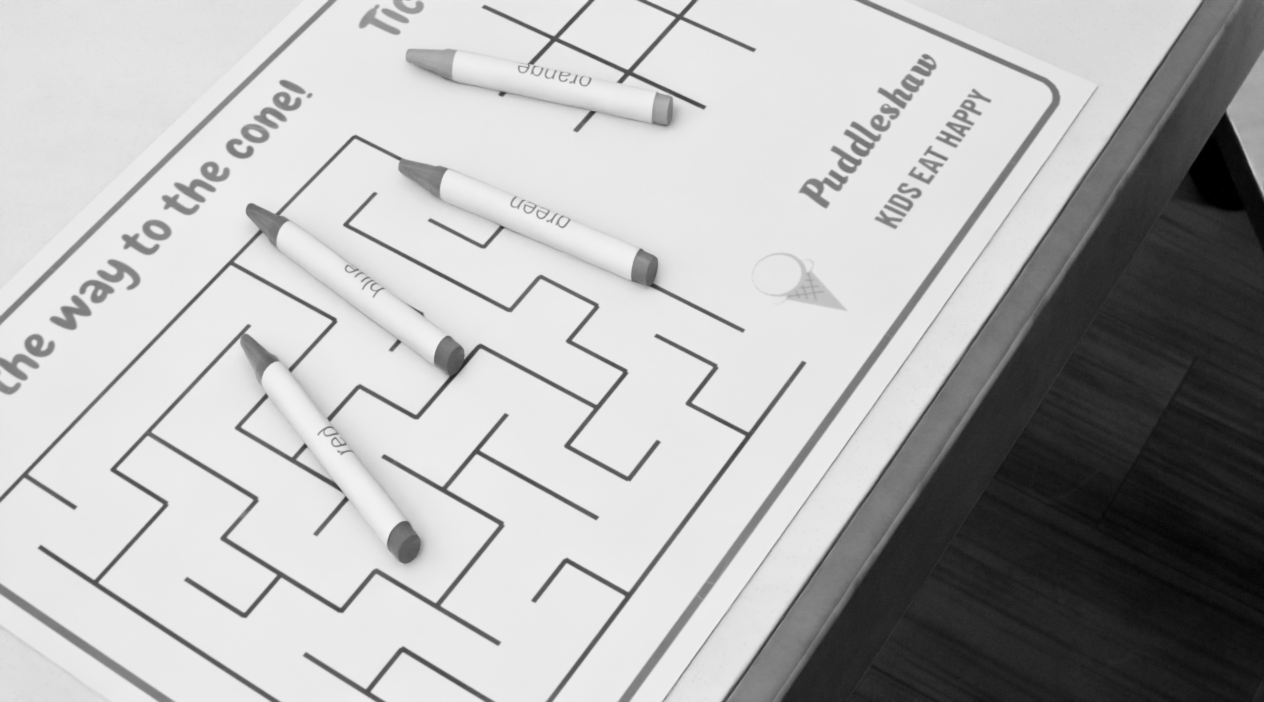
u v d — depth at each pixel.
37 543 0.725
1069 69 0.869
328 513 0.733
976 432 0.770
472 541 0.726
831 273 0.800
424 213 0.820
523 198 0.825
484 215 0.814
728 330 0.783
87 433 0.755
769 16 0.888
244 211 0.822
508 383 0.768
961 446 0.762
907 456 0.748
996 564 1.807
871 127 0.847
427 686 0.691
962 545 1.819
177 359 0.776
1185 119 0.874
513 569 0.719
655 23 0.886
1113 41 0.880
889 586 0.741
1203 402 1.913
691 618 0.706
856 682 0.739
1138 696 1.724
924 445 0.751
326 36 0.883
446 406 0.762
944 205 0.821
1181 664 1.742
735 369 0.772
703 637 0.702
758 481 0.741
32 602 0.710
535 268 0.802
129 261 0.806
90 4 0.899
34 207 0.825
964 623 1.770
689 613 0.707
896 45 0.877
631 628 0.704
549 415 0.759
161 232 0.815
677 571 0.718
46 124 0.854
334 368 0.773
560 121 0.851
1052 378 0.821
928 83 0.863
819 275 0.799
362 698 0.688
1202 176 2.030
